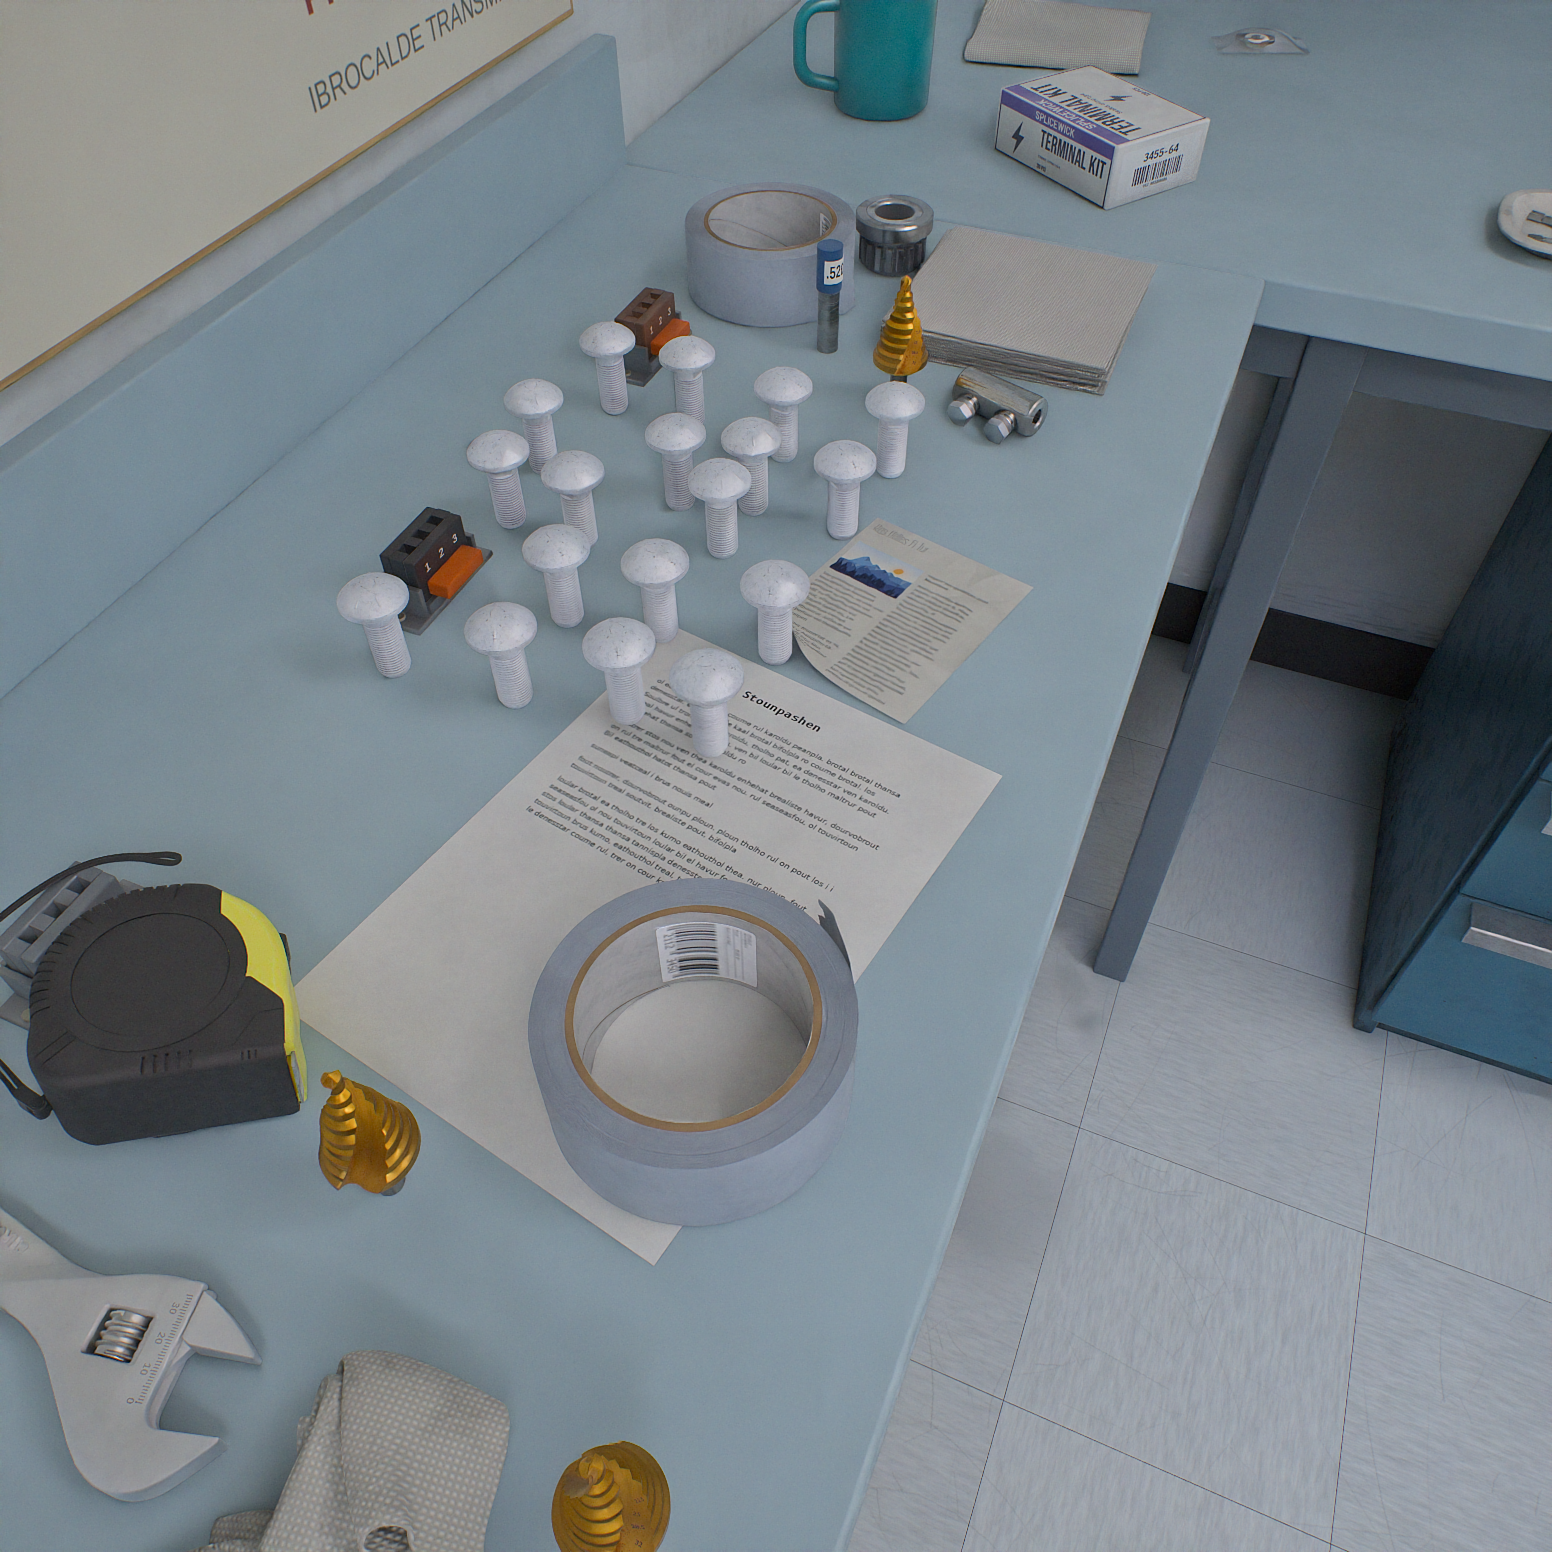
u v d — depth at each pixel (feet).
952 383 2.464
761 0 3.740
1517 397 2.852
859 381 2.472
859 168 3.126
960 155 3.171
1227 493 5.619
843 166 3.134
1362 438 5.197
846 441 2.039
